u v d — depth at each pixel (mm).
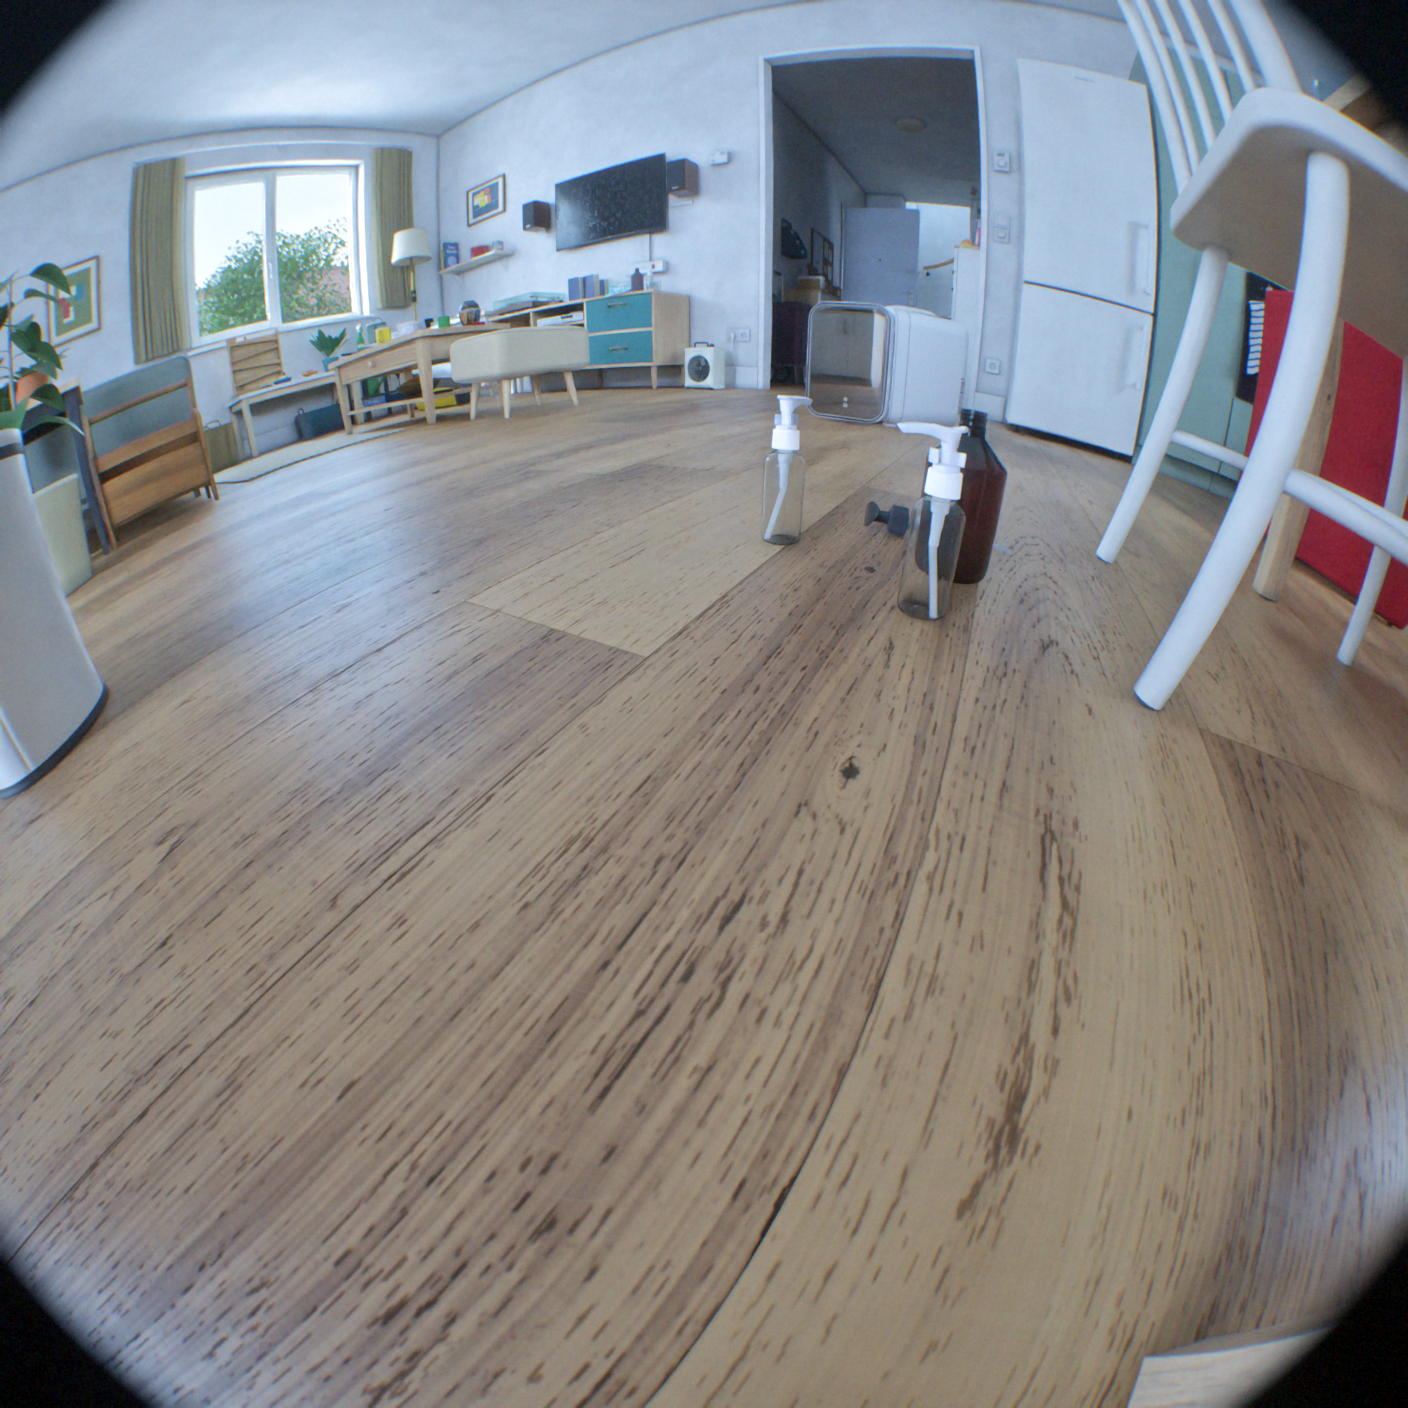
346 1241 75
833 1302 74
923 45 1287
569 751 263
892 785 241
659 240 2719
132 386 982
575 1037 146
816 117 2978
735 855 210
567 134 2458
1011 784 237
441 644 355
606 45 1853
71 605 560
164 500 1039
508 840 214
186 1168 70
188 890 167
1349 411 466
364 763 251
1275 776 216
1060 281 1445
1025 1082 121
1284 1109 69
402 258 2898
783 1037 146
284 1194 80
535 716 286
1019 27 940
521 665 330
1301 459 371
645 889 196
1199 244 267
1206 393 1332
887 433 1341
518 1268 81
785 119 2875
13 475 148
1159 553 599
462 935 175
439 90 2010
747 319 2784
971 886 190
